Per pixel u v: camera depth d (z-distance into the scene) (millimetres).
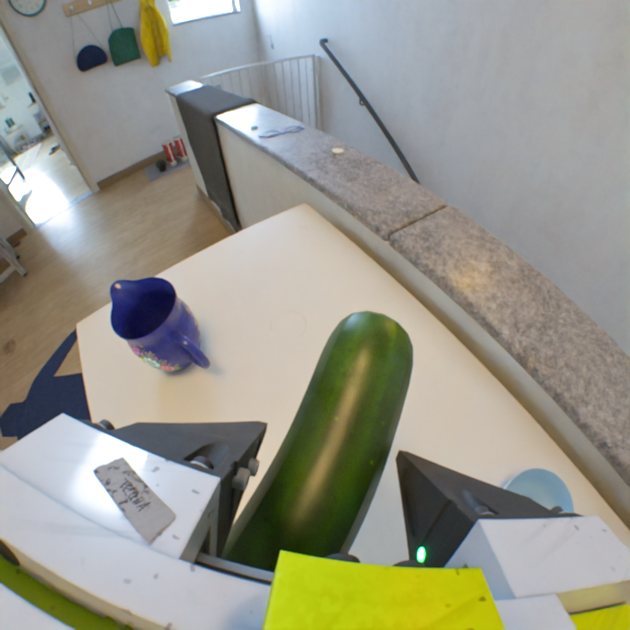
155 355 337
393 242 470
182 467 52
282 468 98
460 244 455
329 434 98
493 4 719
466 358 407
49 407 1098
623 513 265
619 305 951
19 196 2571
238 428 97
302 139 696
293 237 561
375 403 101
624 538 232
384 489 316
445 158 1419
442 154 1419
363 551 276
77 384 1171
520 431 339
